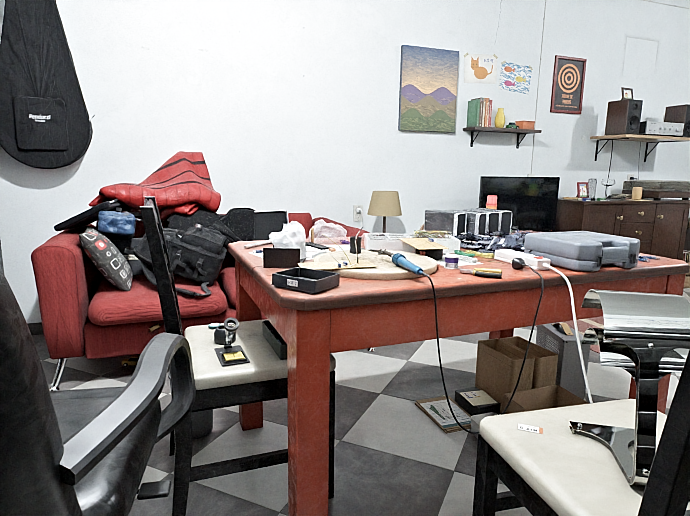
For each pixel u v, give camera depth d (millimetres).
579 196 4006
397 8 3344
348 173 3432
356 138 3407
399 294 1145
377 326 1162
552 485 867
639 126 3851
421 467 1677
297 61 3170
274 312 1287
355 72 3320
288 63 3152
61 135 2627
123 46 2808
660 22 4192
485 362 2137
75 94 2636
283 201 3303
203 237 2418
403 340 1197
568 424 1068
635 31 4113
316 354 1109
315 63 3213
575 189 4188
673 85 4376
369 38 3312
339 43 3246
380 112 3435
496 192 3608
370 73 3358
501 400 2040
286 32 3113
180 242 2375
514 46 3724
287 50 3135
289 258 1351
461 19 3528
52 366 2461
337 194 3431
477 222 1923
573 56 3934
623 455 930
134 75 2854
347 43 3265
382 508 1471
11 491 560
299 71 3186
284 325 1194
